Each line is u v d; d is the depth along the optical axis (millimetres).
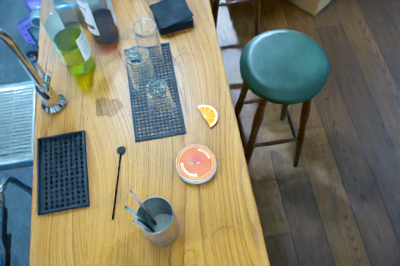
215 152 960
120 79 1071
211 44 1114
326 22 2517
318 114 2212
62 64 1103
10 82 2399
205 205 900
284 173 2059
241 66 1484
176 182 929
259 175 2060
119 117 1016
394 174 2033
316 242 1892
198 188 920
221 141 973
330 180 2032
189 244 862
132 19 1170
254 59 1467
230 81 2338
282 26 2516
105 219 895
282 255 1871
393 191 1992
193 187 921
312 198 1992
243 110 2244
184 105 1025
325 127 2173
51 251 867
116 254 858
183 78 1065
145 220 854
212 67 1078
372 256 1853
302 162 2084
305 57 1462
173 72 1070
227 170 938
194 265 841
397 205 1959
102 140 988
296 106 2242
